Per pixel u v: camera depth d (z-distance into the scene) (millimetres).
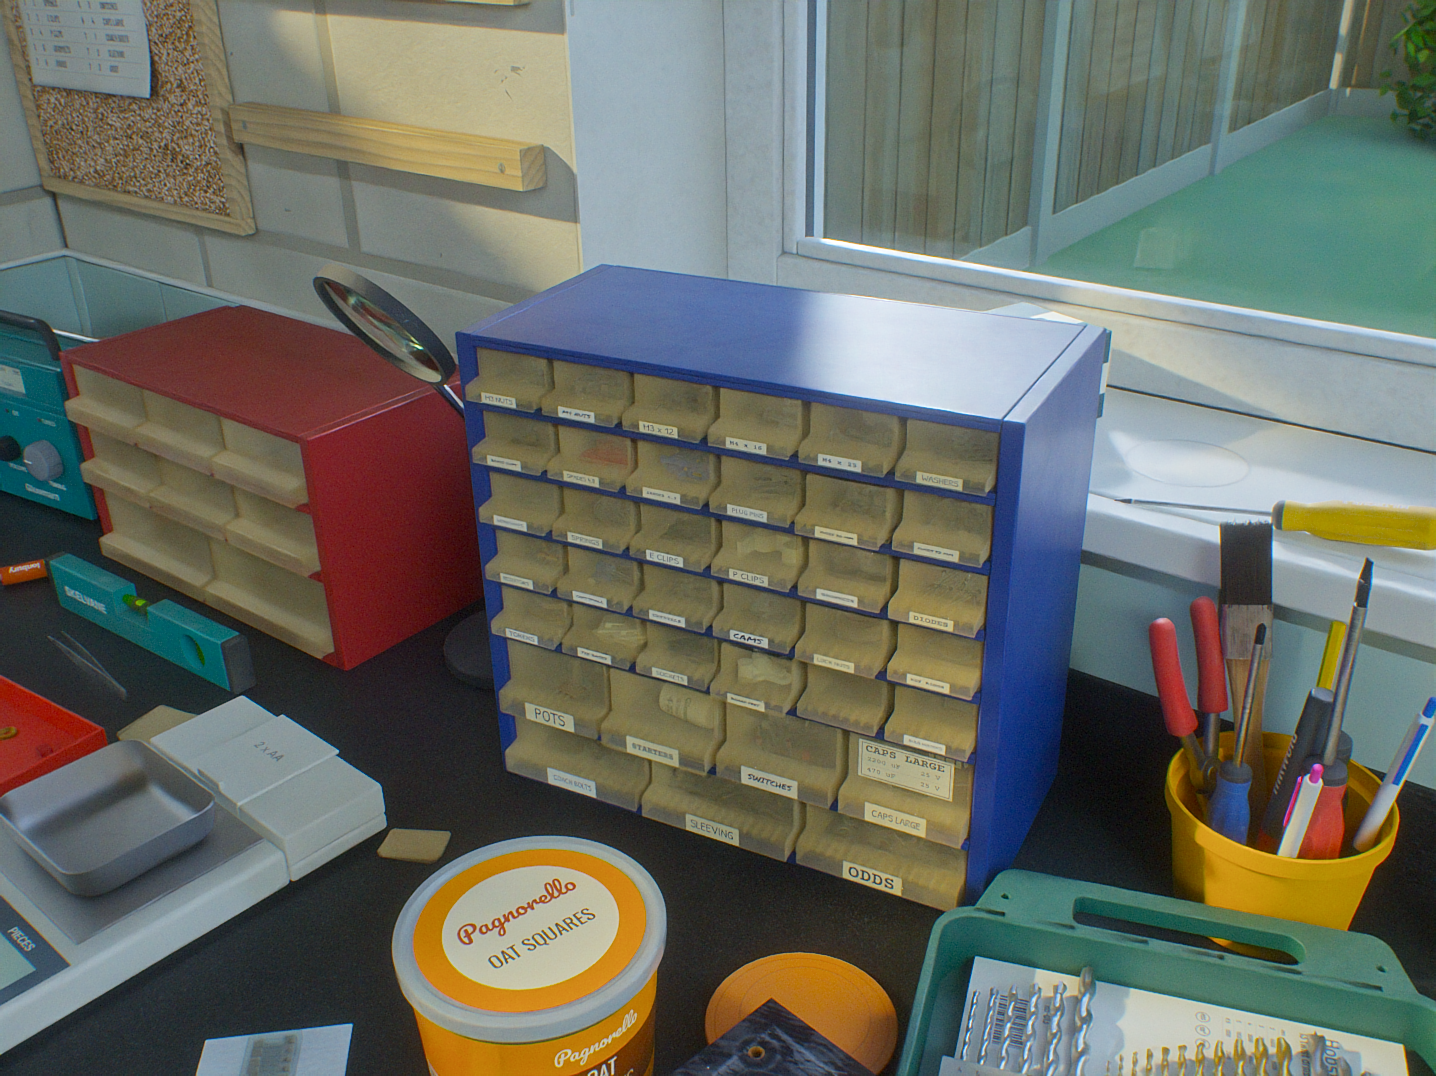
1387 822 710
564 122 959
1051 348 699
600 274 836
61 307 1451
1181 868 731
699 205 1085
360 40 1055
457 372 1010
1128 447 867
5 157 1375
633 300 787
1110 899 702
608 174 992
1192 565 760
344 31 1062
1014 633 672
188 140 1220
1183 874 730
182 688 966
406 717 928
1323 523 739
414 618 1021
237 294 1285
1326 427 883
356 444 934
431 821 828
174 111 1217
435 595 1032
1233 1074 633
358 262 1159
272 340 1084
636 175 1017
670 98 1024
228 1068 662
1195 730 812
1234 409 916
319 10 1072
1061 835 806
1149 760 839
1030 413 620
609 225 1007
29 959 691
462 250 1073
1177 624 800
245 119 1138
